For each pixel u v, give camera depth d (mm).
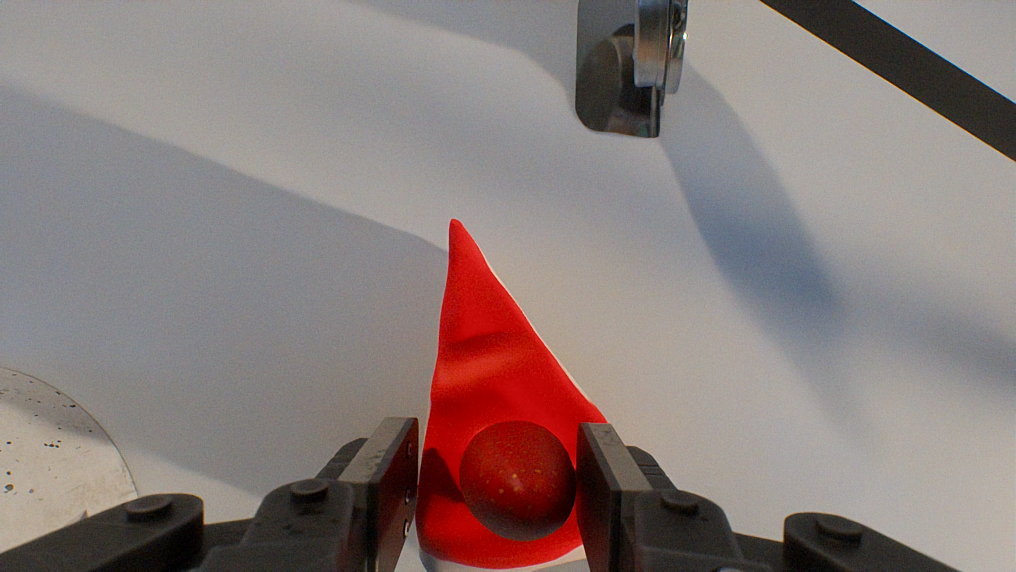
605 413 187
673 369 190
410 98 192
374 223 188
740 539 74
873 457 191
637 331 190
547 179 192
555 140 194
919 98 203
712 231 194
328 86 190
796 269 195
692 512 70
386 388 184
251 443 180
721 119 198
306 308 184
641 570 51
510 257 189
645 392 189
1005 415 195
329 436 181
